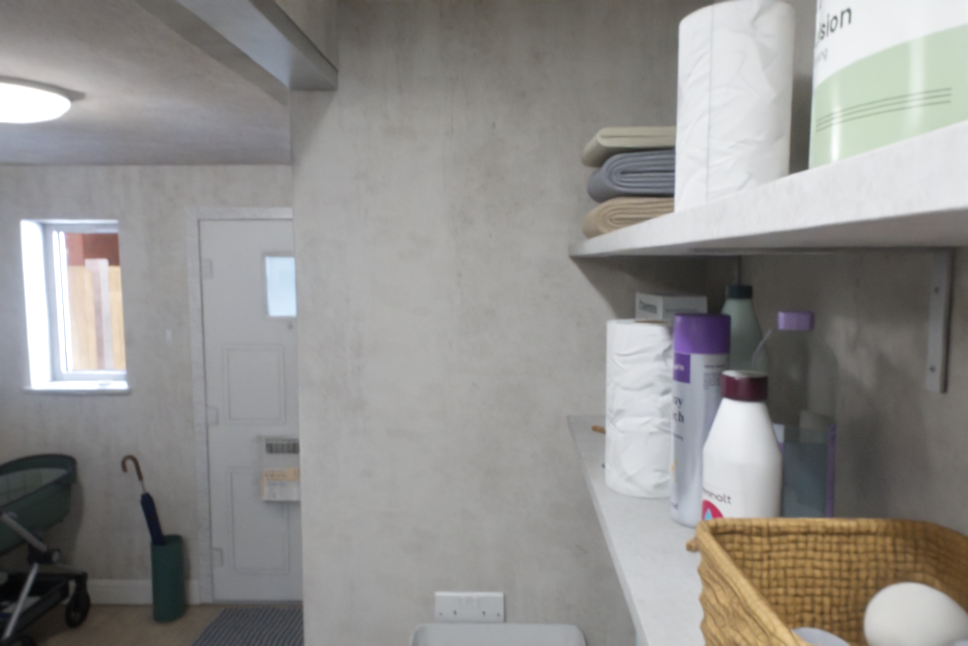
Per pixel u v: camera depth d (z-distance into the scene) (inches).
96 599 147.54
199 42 48.16
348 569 56.73
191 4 35.89
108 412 144.35
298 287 54.78
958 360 23.35
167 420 144.00
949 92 12.93
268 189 138.81
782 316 27.62
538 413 54.91
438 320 54.56
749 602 16.46
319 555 56.72
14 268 142.38
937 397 24.48
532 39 52.34
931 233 12.22
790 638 14.74
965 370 23.00
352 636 57.23
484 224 53.74
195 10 36.73
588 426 50.70
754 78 27.31
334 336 55.02
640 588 25.56
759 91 27.37
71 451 145.43
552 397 54.75
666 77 52.19
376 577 56.69
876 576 21.36
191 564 146.63
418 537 56.24
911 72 13.33
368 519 56.28
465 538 56.09
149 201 140.00
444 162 53.43
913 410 25.92
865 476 29.40
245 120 95.94
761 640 15.90
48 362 149.44
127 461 145.15
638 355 34.77
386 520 56.22
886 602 19.45
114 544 146.91
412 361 54.95
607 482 37.13
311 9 46.00
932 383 24.31
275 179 138.57
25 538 117.70
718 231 14.44
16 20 57.26
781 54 27.54
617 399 35.81
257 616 140.52
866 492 29.33
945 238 15.04
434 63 52.79
